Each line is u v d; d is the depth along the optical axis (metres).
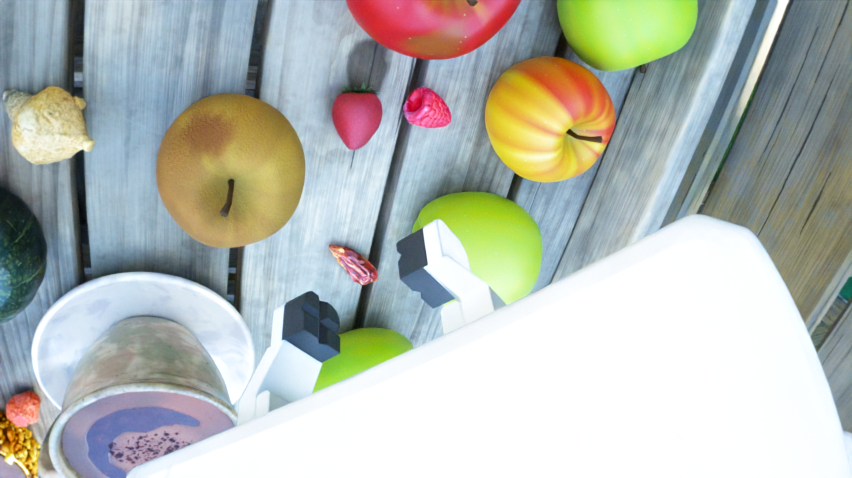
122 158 0.233
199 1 0.210
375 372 0.125
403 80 0.268
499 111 0.257
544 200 0.351
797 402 0.071
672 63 0.291
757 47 0.319
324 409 0.126
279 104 0.250
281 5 0.225
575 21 0.243
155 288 0.264
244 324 0.292
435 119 0.268
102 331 0.269
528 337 0.106
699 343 0.086
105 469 0.238
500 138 0.260
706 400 0.080
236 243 0.221
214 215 0.210
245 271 0.295
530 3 0.269
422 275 0.152
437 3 0.192
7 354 0.259
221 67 0.230
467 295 0.132
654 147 0.307
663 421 0.082
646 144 0.312
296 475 0.119
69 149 0.197
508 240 0.276
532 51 0.286
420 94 0.268
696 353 0.085
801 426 0.068
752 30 0.318
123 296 0.261
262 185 0.213
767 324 0.080
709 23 0.265
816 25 0.275
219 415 0.246
